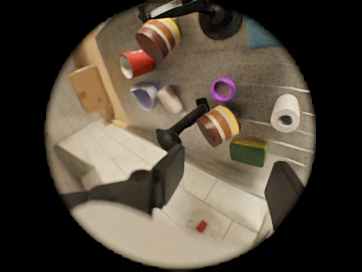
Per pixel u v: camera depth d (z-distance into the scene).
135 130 0.806
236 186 0.374
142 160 0.571
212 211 0.332
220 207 0.336
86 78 0.712
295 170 0.269
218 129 0.259
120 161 0.595
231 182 0.380
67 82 0.924
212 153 0.457
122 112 0.872
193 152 0.527
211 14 0.178
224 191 0.374
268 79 0.217
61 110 0.949
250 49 0.208
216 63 0.268
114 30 0.425
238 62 0.237
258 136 0.298
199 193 0.386
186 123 0.295
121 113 0.900
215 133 0.259
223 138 0.269
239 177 0.386
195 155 0.510
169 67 0.364
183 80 0.358
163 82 0.419
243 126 0.312
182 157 0.095
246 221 0.288
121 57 0.346
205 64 0.287
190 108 0.403
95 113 1.196
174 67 0.352
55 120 0.923
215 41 0.241
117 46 0.473
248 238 0.252
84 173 0.547
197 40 0.264
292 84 0.191
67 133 1.033
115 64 0.566
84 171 0.545
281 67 0.189
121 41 0.438
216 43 0.242
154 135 0.706
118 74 0.601
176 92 0.405
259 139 0.299
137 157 0.596
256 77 0.230
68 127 1.030
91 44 0.628
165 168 0.067
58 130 0.963
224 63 0.257
